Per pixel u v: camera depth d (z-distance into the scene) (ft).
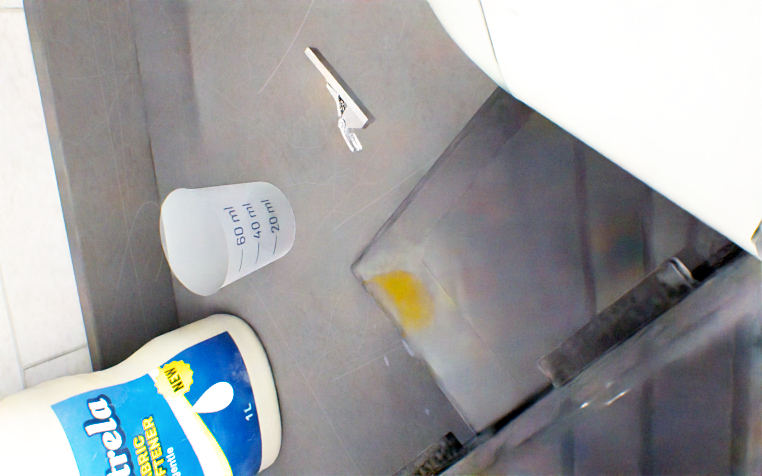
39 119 1.393
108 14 1.421
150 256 1.542
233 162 1.369
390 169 1.134
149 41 1.444
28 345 1.416
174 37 1.391
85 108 1.403
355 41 1.117
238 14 1.265
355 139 1.157
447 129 1.050
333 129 1.189
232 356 1.374
